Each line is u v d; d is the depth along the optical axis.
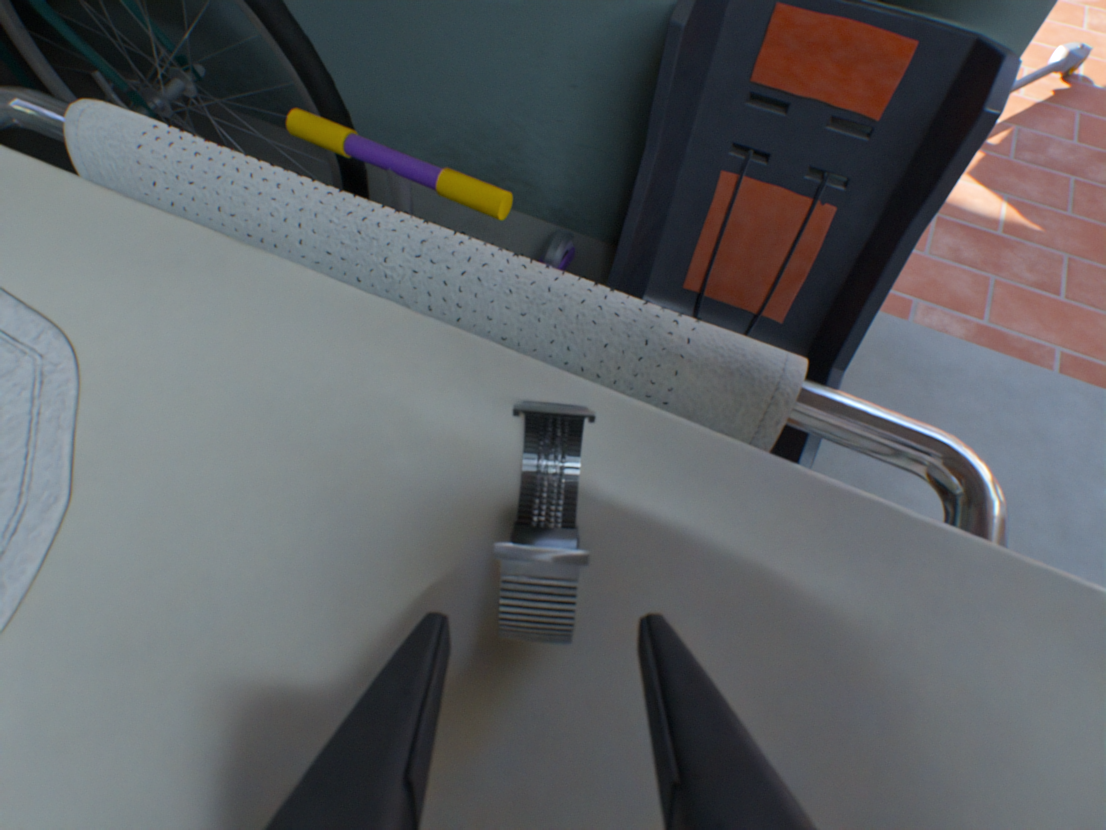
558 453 0.207
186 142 0.339
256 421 0.222
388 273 0.319
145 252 0.259
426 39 1.222
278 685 0.181
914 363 1.293
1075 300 1.388
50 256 0.257
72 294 0.247
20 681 0.179
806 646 0.190
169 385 0.228
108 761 0.170
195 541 0.200
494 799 0.168
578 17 1.064
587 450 0.220
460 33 1.181
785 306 1.101
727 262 1.092
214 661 0.183
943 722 0.181
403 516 0.206
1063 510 1.142
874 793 0.171
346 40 1.304
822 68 0.868
